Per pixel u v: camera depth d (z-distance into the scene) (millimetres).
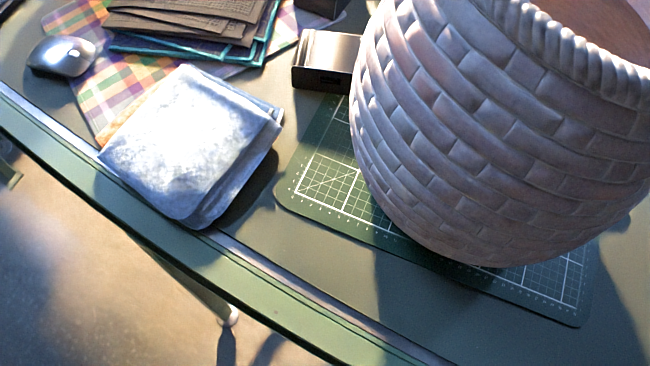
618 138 180
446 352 355
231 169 397
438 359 355
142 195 380
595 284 392
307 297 373
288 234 395
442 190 255
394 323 364
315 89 468
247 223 397
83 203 1283
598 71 160
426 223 294
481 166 223
